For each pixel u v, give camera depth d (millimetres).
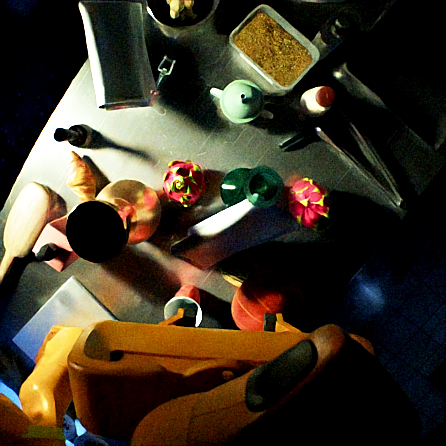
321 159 741
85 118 745
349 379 109
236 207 635
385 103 703
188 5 637
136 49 649
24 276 843
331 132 727
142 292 833
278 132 733
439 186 1529
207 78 715
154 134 747
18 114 1551
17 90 1523
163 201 780
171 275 819
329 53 642
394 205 753
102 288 837
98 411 179
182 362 203
